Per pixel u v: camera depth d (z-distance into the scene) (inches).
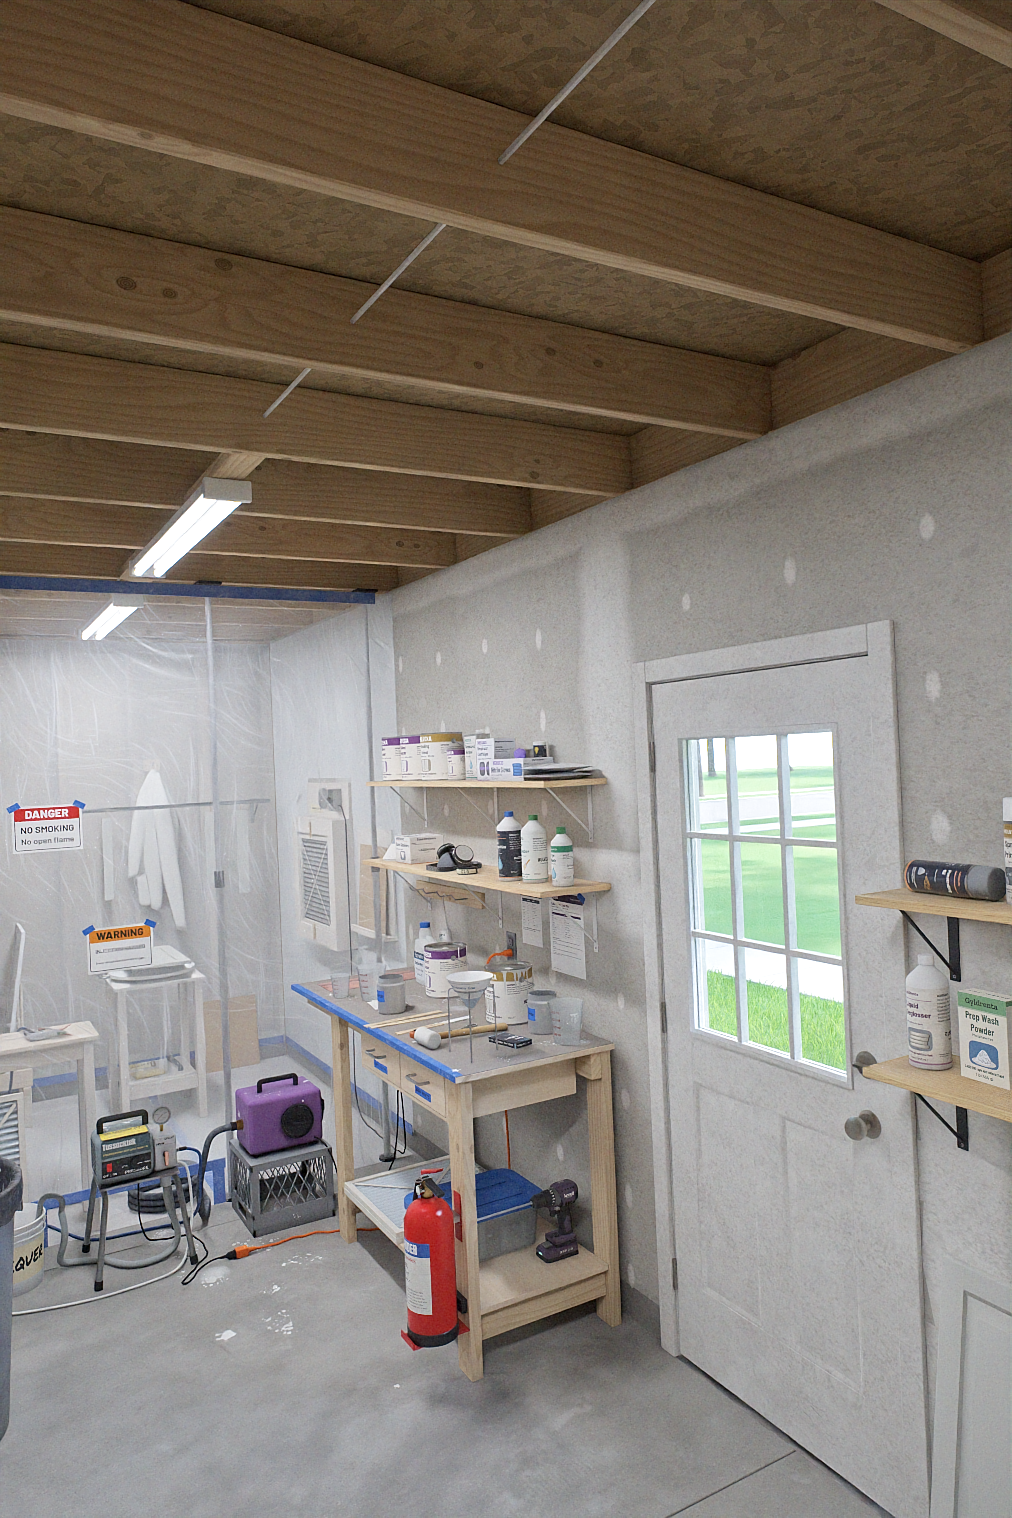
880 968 92.04
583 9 52.72
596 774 130.26
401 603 181.71
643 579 120.41
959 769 84.27
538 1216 140.12
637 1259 126.13
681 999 116.91
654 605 118.76
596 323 91.21
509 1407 111.44
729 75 58.37
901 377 87.87
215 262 75.36
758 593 103.88
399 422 108.78
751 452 104.03
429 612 171.82
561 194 62.08
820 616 96.79
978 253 81.09
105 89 48.93
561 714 137.03
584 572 131.07
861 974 93.96
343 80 55.11
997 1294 81.87
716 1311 113.45
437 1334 113.06
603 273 81.78
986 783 82.15
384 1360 121.20
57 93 47.85
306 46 54.11
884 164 68.03
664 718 117.86
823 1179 99.05
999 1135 82.19
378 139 56.06
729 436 109.07
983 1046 78.24
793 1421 103.59
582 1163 136.30
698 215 67.56
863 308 75.40
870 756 92.20
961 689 83.85
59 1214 144.15
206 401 98.56
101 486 116.13
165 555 141.63
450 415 111.88
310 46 54.22
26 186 66.37
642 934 122.93
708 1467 100.81
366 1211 142.74
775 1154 104.55
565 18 53.30
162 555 141.55
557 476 118.73
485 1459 103.33
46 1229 153.67
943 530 84.81
